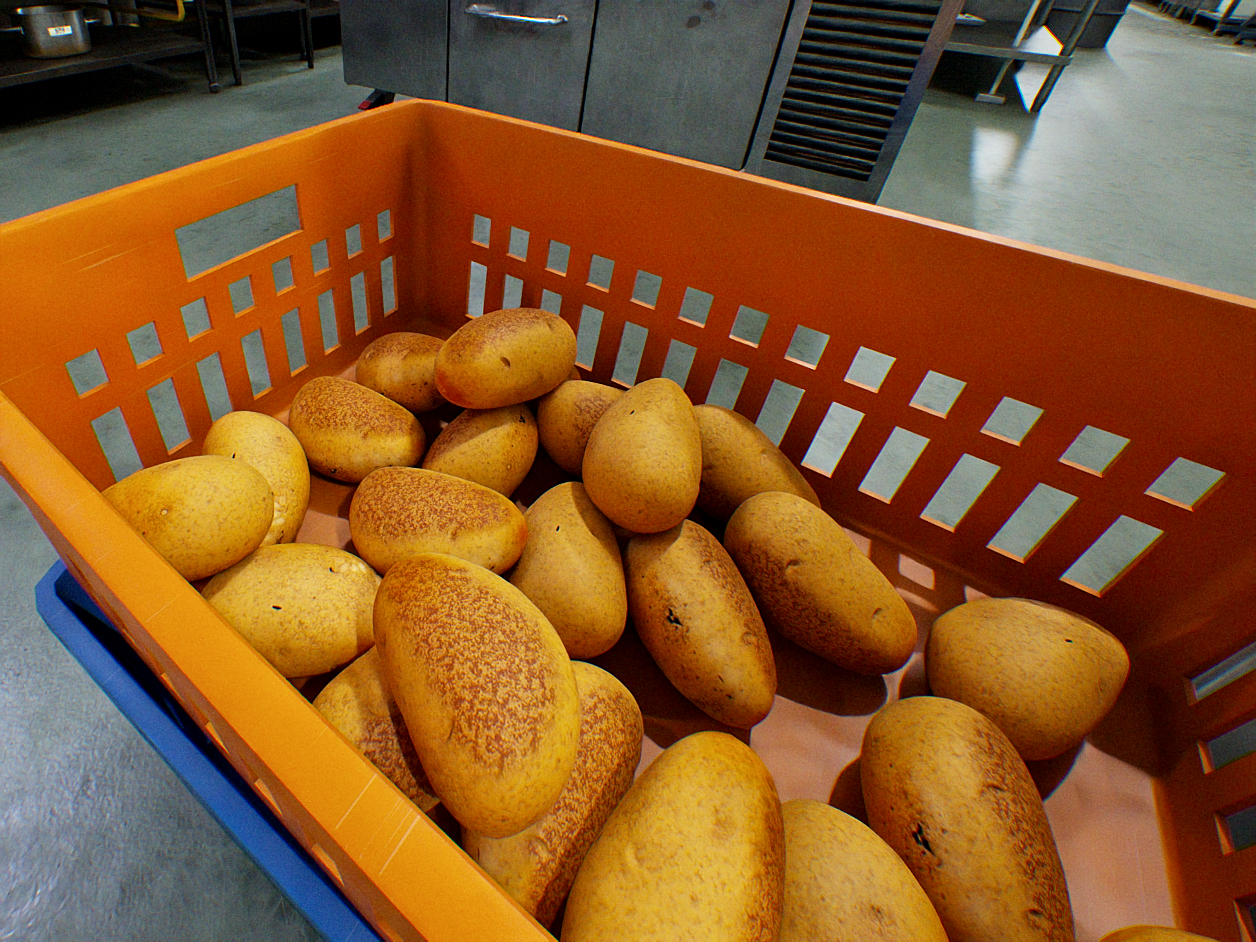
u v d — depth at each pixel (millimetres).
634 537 322
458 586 225
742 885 176
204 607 127
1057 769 269
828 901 191
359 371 434
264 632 268
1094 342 273
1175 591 291
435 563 239
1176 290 249
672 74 1319
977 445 321
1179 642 289
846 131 1269
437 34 1625
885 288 318
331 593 280
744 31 1200
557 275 448
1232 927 208
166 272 341
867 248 316
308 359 461
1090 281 265
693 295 1171
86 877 449
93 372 945
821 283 337
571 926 182
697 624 270
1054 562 320
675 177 364
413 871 92
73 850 462
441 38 1624
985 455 320
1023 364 293
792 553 289
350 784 102
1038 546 322
